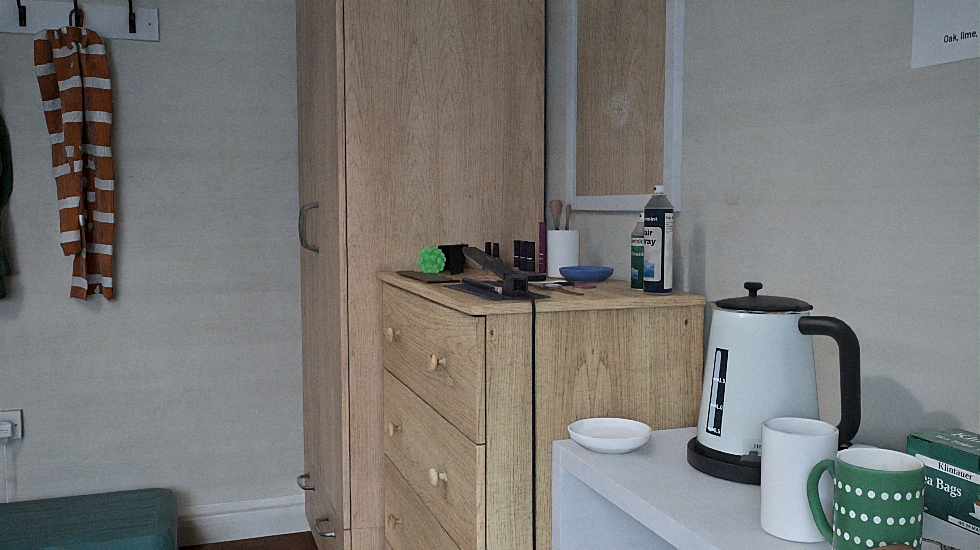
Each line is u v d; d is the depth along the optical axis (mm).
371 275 2115
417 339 1793
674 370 1549
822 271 1295
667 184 1667
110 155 2564
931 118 1098
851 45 1226
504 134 2201
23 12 2519
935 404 1104
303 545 2804
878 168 1184
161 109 2685
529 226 2243
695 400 1569
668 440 1250
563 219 2190
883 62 1171
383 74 2086
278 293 2848
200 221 2749
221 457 2829
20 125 2560
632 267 1625
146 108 2671
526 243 2127
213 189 2755
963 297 1060
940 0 1078
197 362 2780
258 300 2828
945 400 1089
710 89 1559
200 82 2717
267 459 2879
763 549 854
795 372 1057
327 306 2294
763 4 1410
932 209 1100
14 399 2613
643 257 1608
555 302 1453
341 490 2156
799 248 1343
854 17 1219
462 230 2184
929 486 949
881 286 1185
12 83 2545
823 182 1288
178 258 2736
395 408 2009
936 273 1097
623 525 1265
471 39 2152
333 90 2101
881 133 1178
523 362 1450
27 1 2525
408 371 1876
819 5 1286
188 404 2781
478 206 2193
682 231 1661
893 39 1153
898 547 709
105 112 2542
